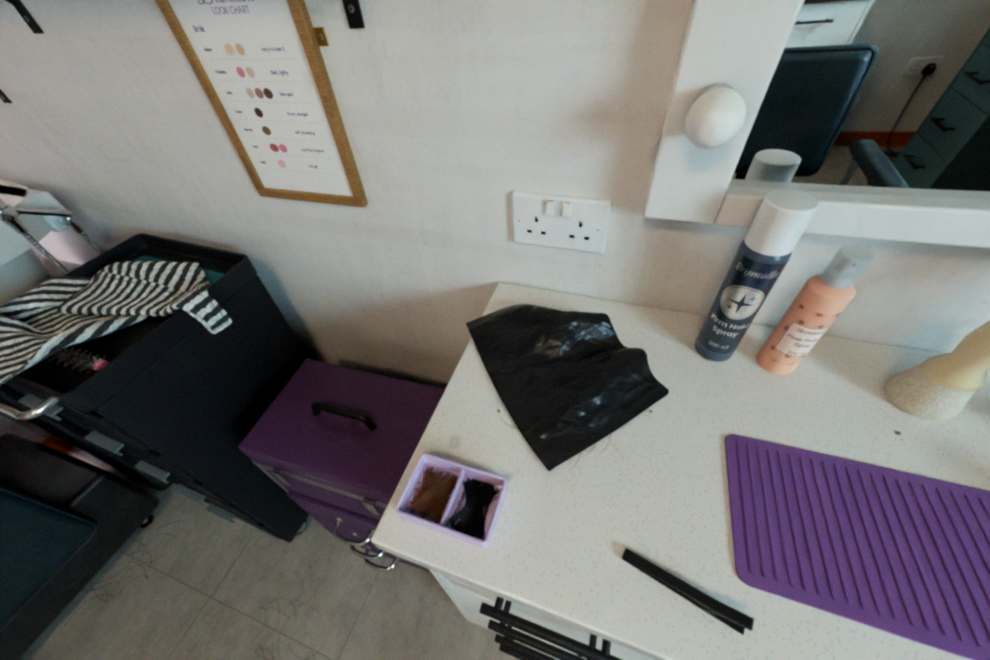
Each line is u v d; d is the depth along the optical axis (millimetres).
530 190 577
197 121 697
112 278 818
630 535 415
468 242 685
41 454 1205
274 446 789
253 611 1131
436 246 717
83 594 1204
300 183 708
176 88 662
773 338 517
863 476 434
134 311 752
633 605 373
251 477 980
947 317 508
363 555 996
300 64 549
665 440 485
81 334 688
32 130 879
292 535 1177
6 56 746
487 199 612
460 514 437
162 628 1123
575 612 373
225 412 870
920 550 384
